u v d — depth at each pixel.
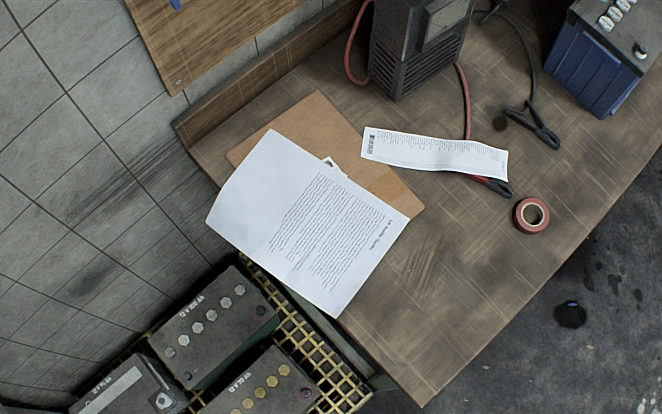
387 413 1.688
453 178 0.995
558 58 1.012
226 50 0.871
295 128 1.019
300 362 1.584
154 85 0.825
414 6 0.774
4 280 0.867
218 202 0.986
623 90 0.925
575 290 1.816
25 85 0.614
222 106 0.980
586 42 0.918
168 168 1.041
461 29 0.955
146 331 1.622
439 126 1.028
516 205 0.979
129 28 0.690
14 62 0.571
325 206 0.971
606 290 1.815
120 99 0.788
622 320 1.780
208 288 1.449
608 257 1.854
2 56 0.546
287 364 1.389
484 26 1.105
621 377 1.714
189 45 0.792
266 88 1.045
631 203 1.921
